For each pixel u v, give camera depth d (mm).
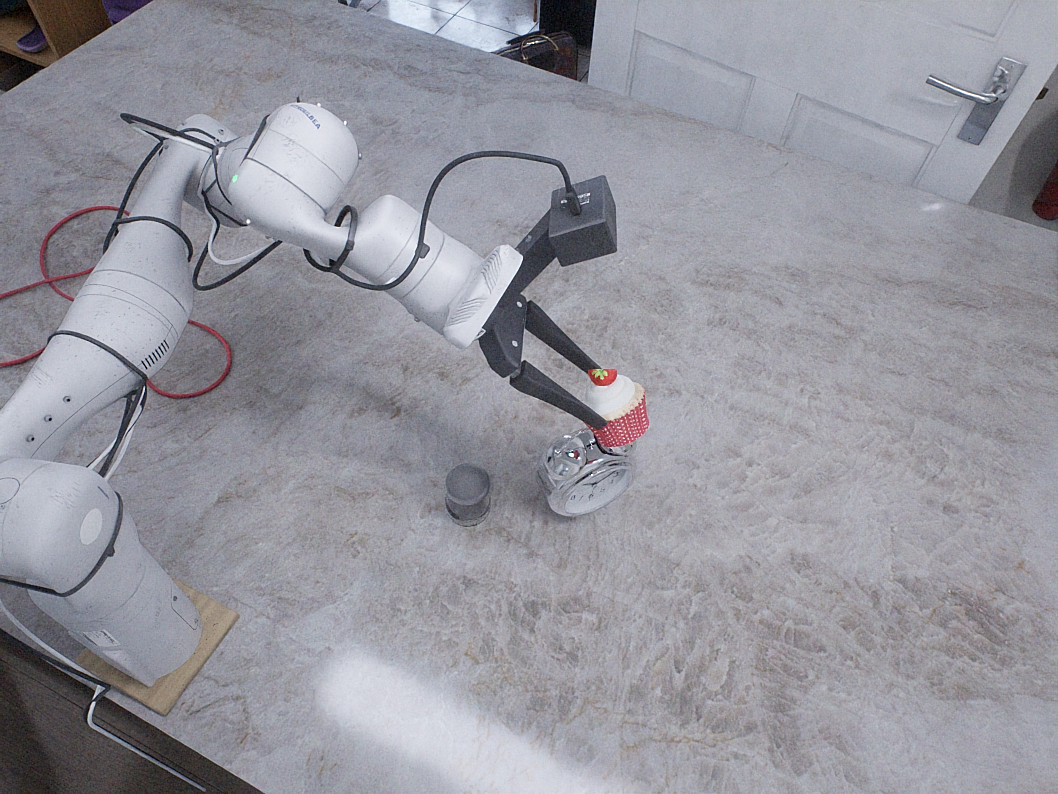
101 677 833
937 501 1010
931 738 841
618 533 965
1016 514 1004
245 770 795
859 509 999
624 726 834
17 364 1076
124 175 1308
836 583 939
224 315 1142
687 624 901
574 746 820
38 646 858
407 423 1046
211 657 858
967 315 1203
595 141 1416
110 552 649
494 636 884
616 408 741
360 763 803
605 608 908
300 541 941
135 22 1572
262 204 569
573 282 1210
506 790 794
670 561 946
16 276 1168
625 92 1815
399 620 890
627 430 753
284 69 1504
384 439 1030
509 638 883
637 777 806
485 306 611
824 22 1460
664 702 850
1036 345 1173
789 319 1183
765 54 1564
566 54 2827
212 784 1585
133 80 1461
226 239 1232
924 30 1376
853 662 884
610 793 796
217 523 951
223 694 837
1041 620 923
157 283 721
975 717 856
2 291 1150
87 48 1513
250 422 1037
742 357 1136
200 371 1082
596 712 841
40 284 1152
